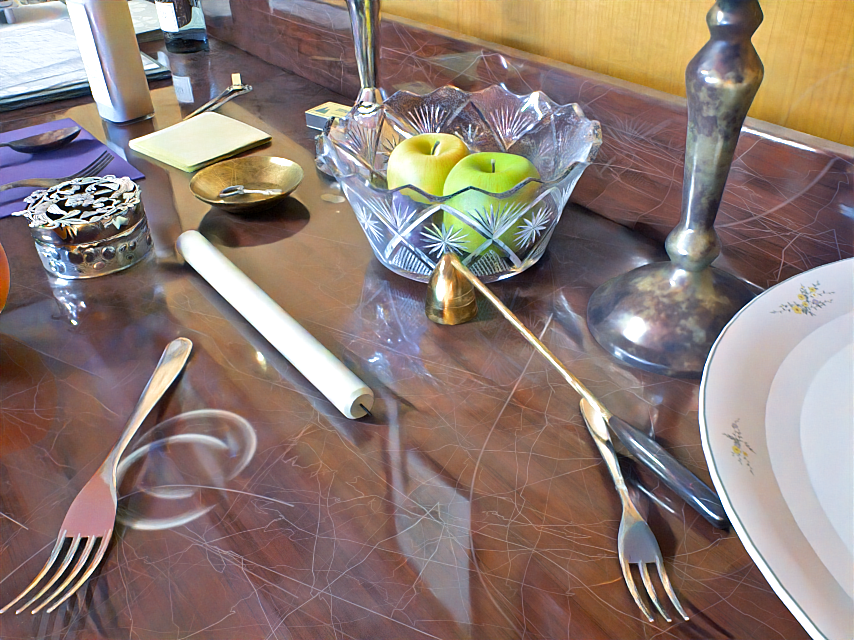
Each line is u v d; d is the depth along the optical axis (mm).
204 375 473
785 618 324
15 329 522
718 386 287
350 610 334
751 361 305
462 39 690
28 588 339
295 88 925
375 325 510
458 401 444
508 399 444
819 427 284
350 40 833
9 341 510
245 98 901
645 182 574
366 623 328
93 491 382
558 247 587
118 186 594
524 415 432
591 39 627
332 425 431
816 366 312
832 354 318
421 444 416
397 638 322
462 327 505
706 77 400
